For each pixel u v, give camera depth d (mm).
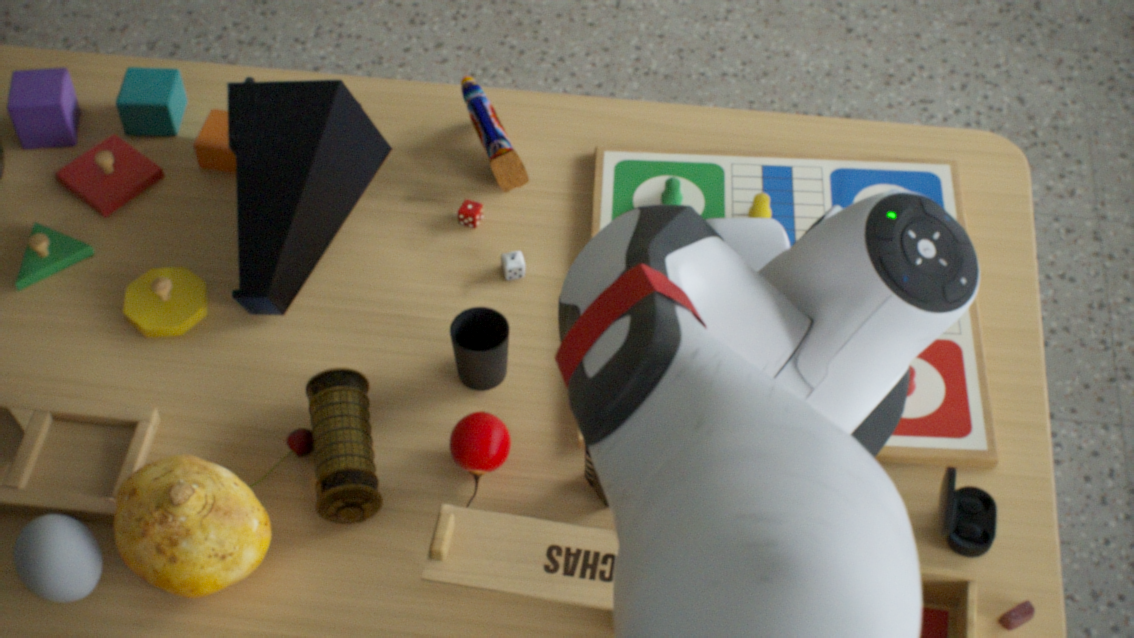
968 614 1209
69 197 1546
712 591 486
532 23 2779
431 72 2700
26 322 1448
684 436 598
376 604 1270
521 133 1604
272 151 1450
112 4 2806
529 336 1441
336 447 1302
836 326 798
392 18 2786
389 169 1572
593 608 1268
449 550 1247
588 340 707
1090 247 2458
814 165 1561
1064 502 2167
